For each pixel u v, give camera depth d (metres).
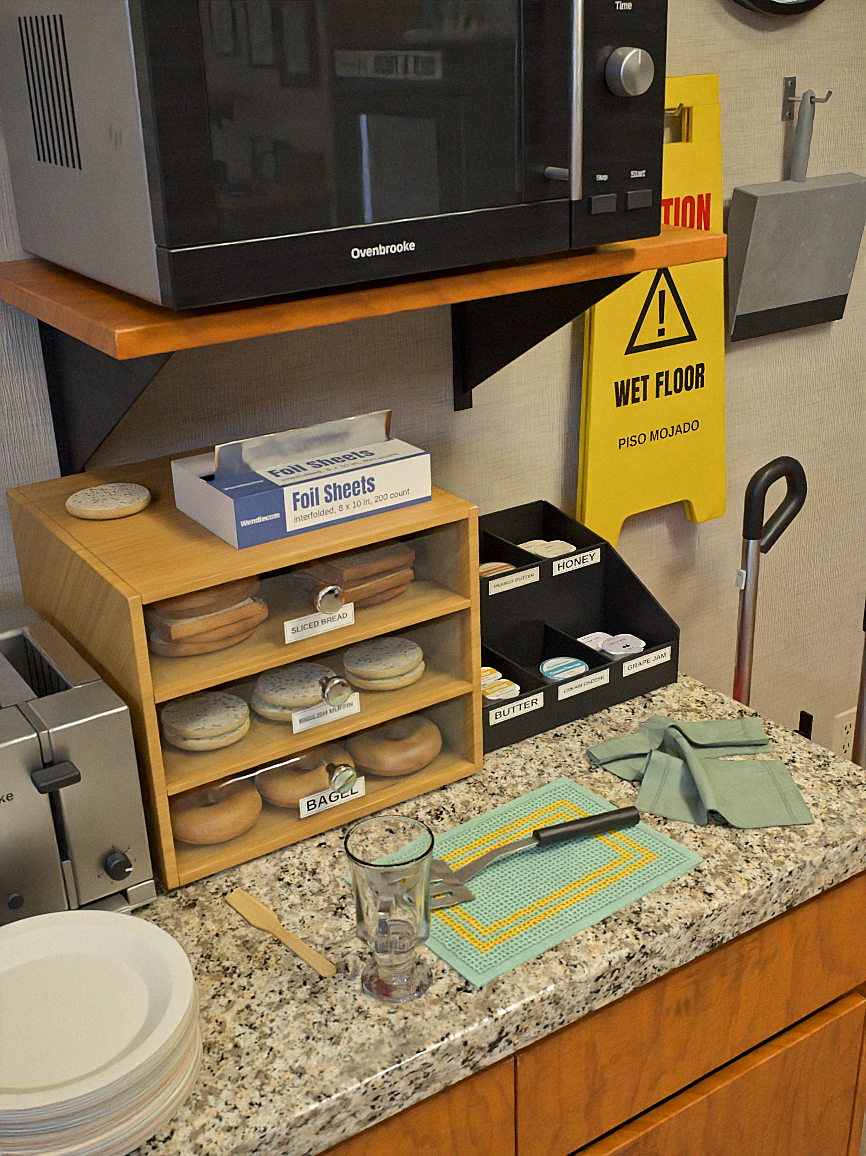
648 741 1.492
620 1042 1.253
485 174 1.163
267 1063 1.066
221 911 1.250
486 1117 1.178
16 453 1.444
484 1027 1.103
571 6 1.101
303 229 1.083
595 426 1.821
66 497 1.391
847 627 2.389
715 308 1.879
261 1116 1.015
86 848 1.191
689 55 1.777
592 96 1.189
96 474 1.458
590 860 1.301
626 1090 1.284
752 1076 1.406
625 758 1.474
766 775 1.431
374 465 1.296
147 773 1.229
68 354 1.384
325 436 1.317
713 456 1.966
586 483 1.845
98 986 1.052
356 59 1.061
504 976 1.153
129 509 1.324
